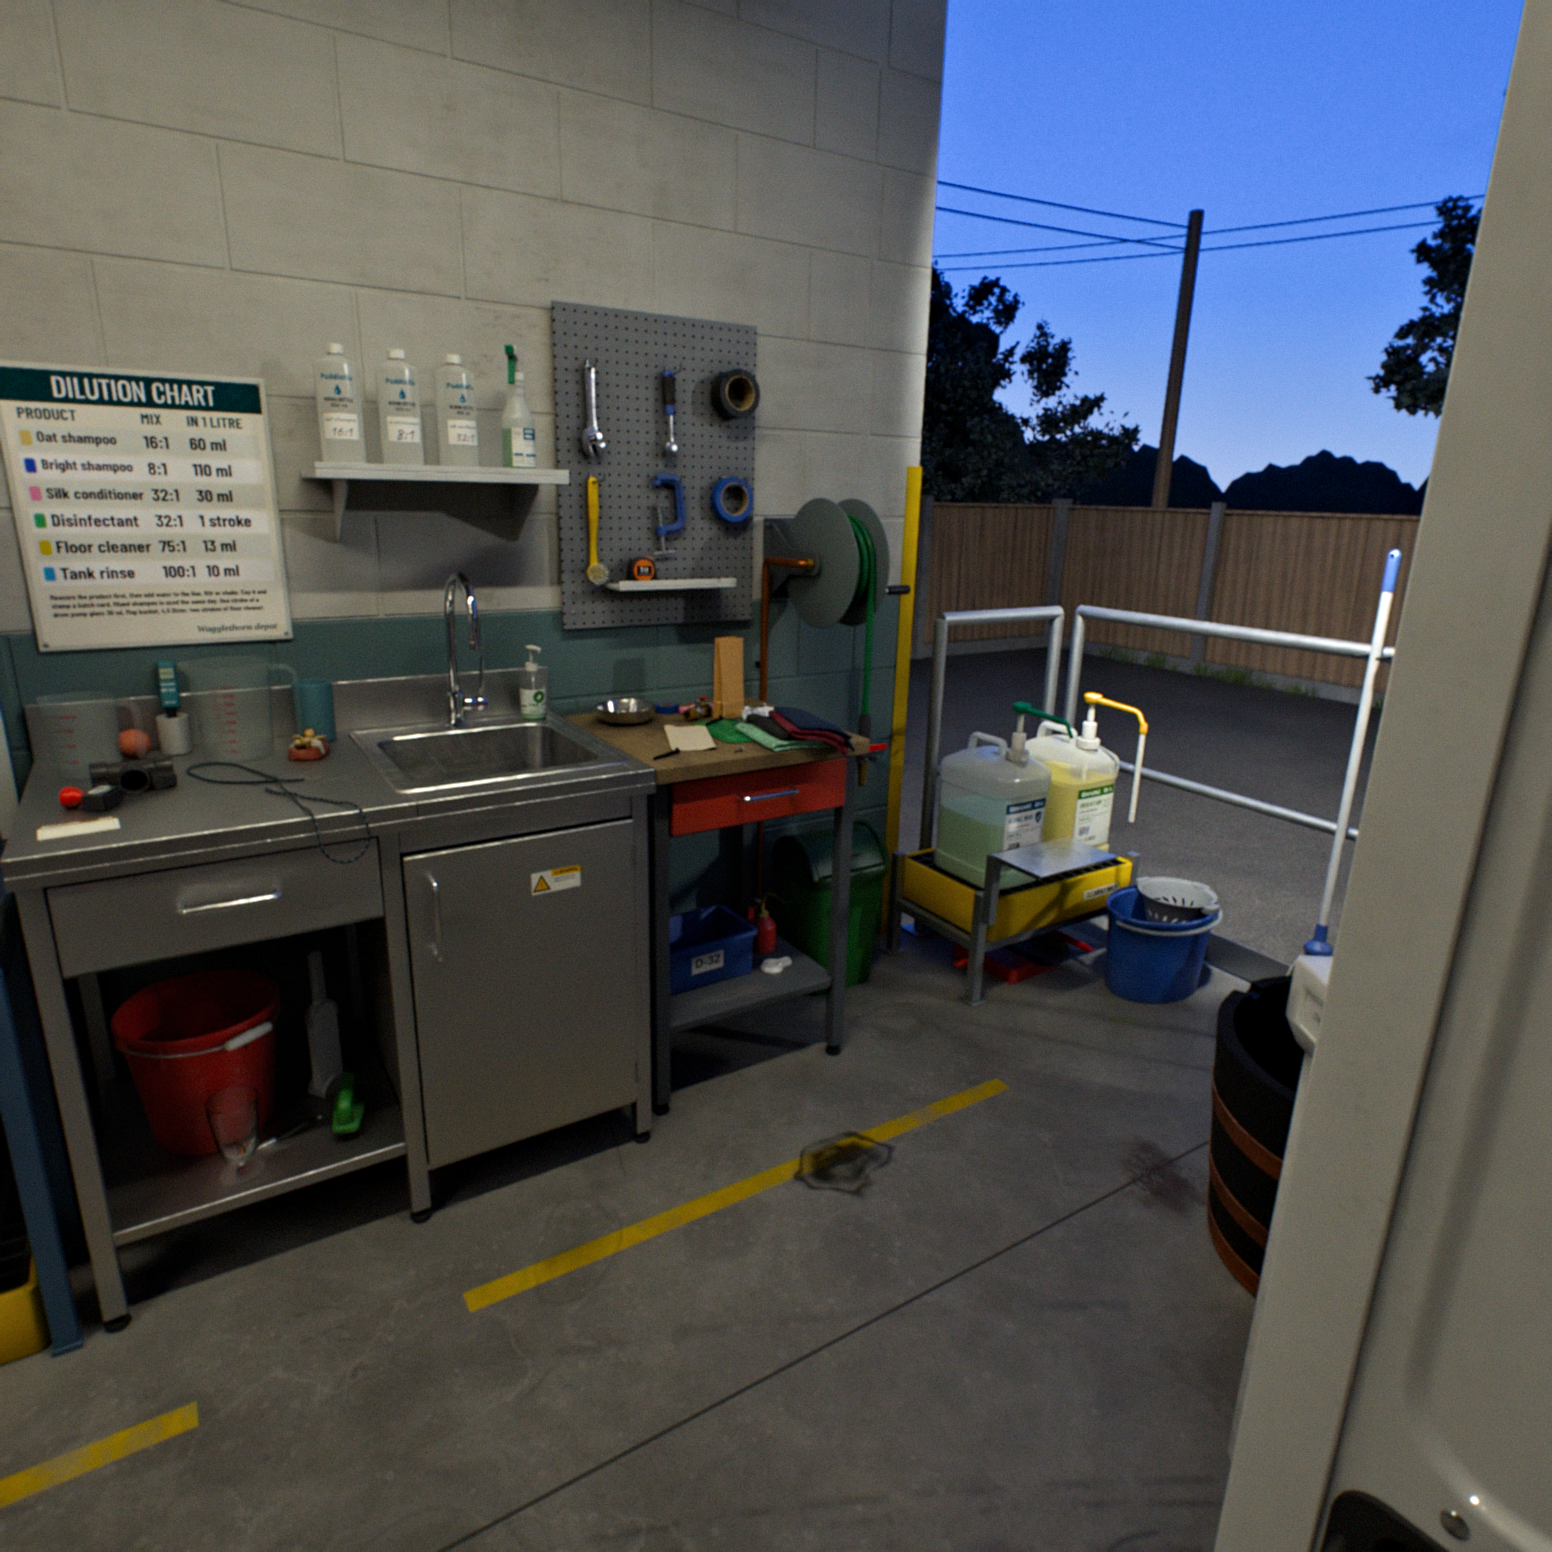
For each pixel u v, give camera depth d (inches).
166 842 59.39
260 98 72.37
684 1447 58.93
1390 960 26.87
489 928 72.62
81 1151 61.98
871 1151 85.87
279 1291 69.52
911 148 102.57
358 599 84.44
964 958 117.18
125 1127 75.30
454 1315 67.88
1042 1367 64.95
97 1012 79.50
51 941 58.28
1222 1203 73.42
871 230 102.53
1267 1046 80.71
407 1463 57.55
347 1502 55.27
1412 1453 28.82
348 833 65.04
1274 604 421.99
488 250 83.19
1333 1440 30.28
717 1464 57.95
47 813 63.03
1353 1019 27.91
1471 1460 27.92
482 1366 64.00
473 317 83.84
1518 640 23.45
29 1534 53.20
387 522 84.17
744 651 106.74
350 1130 73.80
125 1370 63.09
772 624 107.83
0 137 65.45
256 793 68.08
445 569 87.73
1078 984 116.34
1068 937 122.45
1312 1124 29.34
